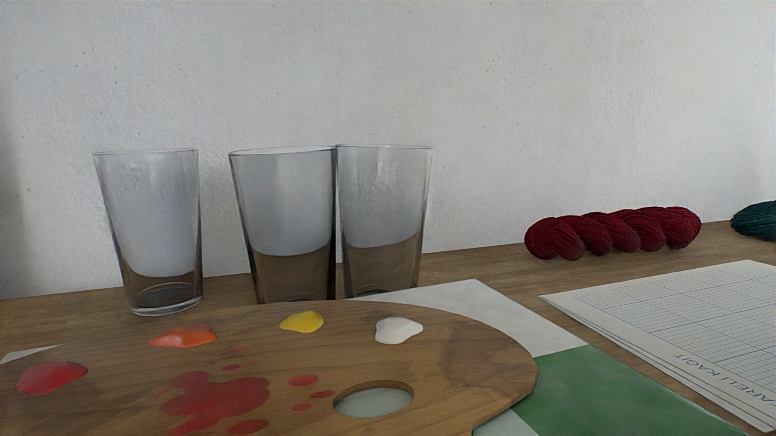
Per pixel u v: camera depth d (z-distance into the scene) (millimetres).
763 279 467
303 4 541
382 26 572
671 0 689
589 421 179
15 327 402
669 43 703
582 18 651
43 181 499
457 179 644
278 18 536
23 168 492
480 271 523
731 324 367
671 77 717
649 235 553
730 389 280
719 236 650
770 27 755
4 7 460
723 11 721
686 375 297
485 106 634
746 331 355
